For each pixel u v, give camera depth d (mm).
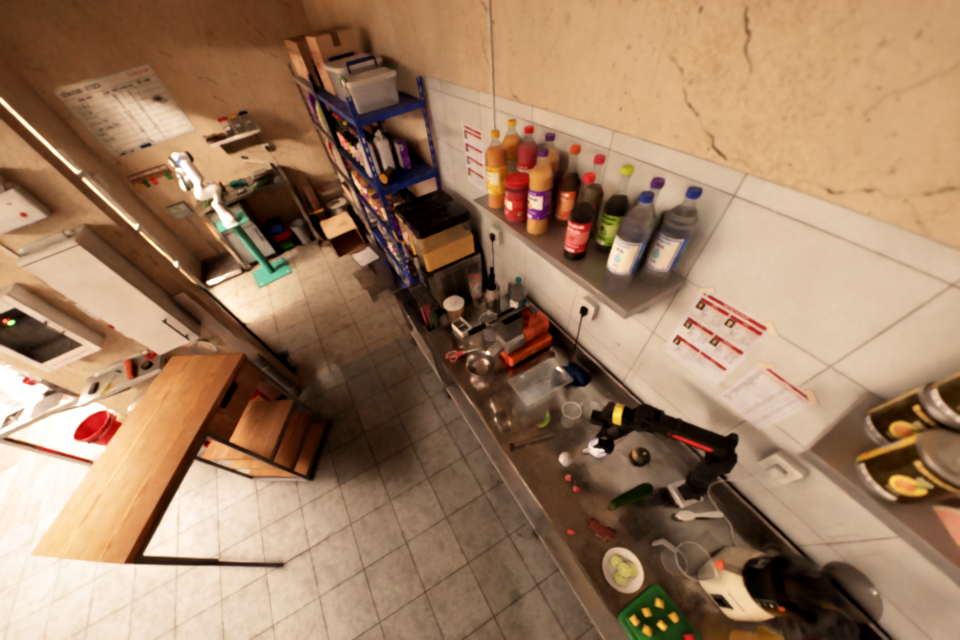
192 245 3958
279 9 2942
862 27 421
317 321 3215
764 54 527
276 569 1876
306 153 3896
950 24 359
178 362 1681
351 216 4327
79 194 1271
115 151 3040
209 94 3113
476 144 1495
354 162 2314
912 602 717
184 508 2177
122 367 1797
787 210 605
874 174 483
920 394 495
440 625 1624
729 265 756
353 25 2114
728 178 669
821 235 577
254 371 1733
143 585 1901
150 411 1493
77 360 1697
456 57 1303
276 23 2998
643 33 674
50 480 2451
